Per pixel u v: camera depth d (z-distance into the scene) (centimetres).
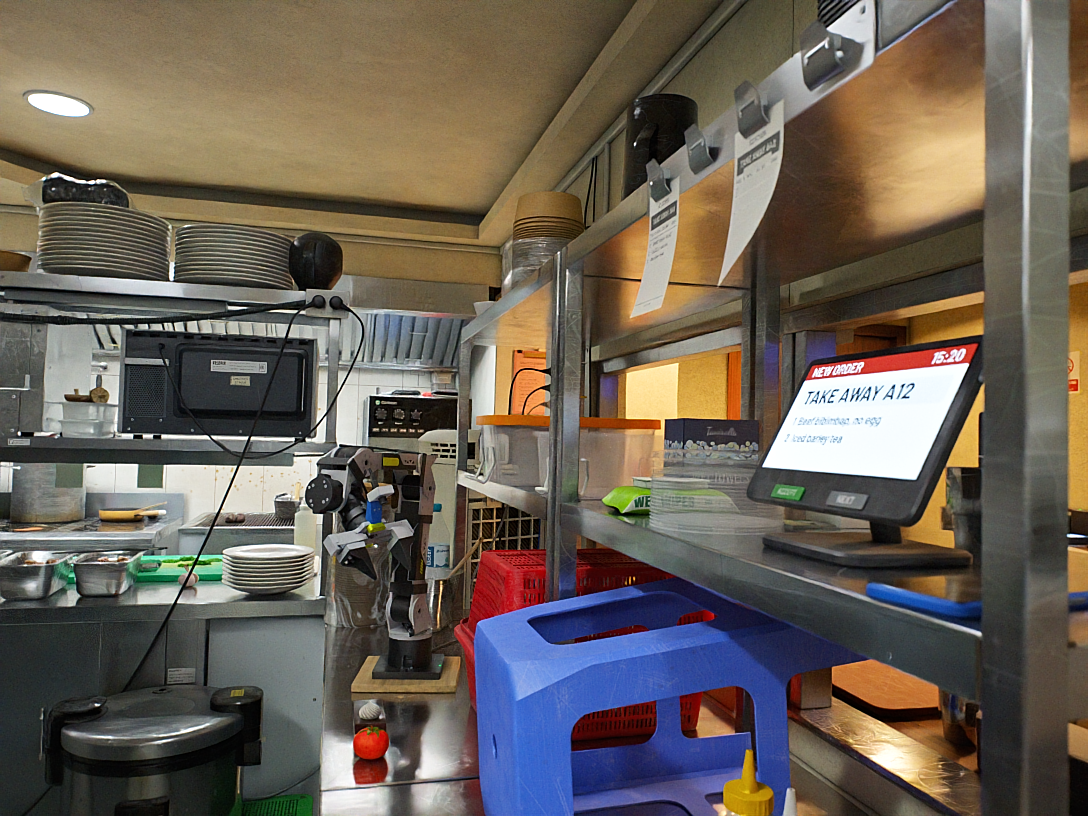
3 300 252.8
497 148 295.4
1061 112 42.0
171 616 216.0
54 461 233.9
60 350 224.9
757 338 135.5
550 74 234.0
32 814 206.6
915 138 68.0
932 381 65.4
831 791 121.1
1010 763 41.0
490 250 385.9
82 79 245.5
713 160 75.8
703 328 173.0
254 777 222.6
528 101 253.2
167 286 221.0
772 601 63.5
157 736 177.2
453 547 229.4
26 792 206.4
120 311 261.3
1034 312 41.2
